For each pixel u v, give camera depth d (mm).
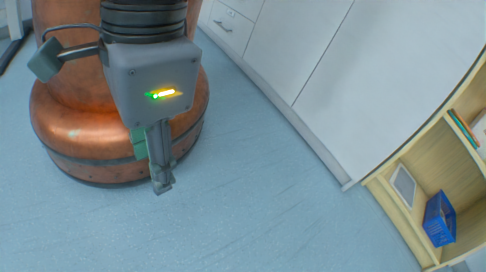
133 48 96
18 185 270
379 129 488
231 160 589
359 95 518
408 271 473
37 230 244
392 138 459
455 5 214
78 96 259
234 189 524
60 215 297
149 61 98
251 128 717
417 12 308
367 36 447
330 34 539
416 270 481
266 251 430
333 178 685
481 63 262
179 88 129
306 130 762
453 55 267
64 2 145
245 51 891
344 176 657
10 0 339
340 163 621
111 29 91
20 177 284
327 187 644
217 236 421
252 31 823
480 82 401
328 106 617
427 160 686
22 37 553
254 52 843
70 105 271
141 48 98
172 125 370
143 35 99
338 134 608
